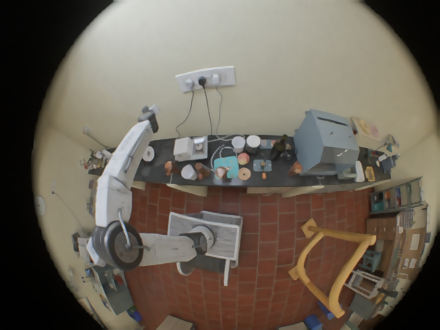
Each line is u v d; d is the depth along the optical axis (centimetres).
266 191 131.0
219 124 81.8
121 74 27.2
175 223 70.5
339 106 50.8
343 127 55.1
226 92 54.8
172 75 40.3
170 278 114.7
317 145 56.7
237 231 68.6
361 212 132.4
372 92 28.8
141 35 14.1
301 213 144.9
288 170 82.7
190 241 41.9
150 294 94.2
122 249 11.4
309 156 66.6
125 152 21.0
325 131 53.9
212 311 93.5
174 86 47.1
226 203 154.8
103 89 28.1
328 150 81.1
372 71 17.7
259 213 148.8
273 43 27.4
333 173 74.9
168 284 109.7
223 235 67.8
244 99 59.5
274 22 18.2
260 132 90.1
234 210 151.3
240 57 35.3
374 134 47.5
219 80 45.4
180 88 49.1
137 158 25.4
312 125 60.0
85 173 88.2
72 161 55.3
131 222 144.2
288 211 147.2
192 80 44.8
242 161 79.5
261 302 100.2
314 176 80.2
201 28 20.8
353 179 76.9
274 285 111.1
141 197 159.4
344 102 46.4
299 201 150.5
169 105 59.7
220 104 59.4
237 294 108.4
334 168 75.5
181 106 62.1
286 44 26.7
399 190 67.9
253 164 84.4
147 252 18.6
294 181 79.9
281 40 25.4
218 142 92.2
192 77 43.1
